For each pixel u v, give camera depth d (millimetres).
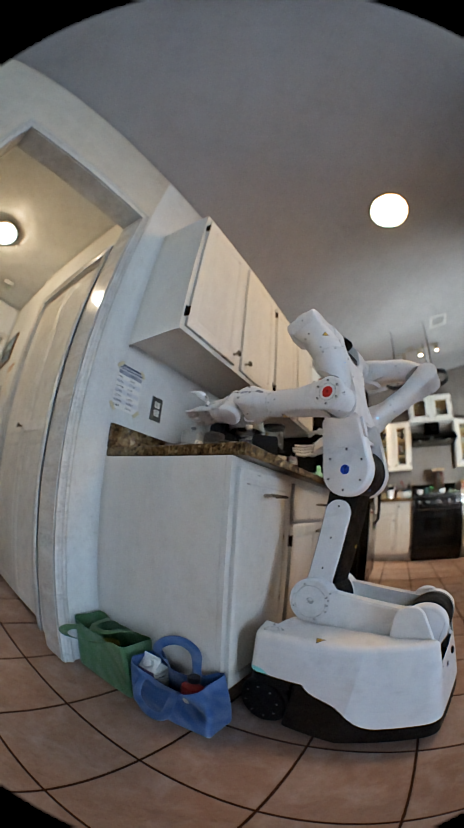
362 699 461
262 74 720
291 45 472
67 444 941
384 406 1061
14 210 1174
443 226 1851
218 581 756
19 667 507
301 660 598
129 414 1242
